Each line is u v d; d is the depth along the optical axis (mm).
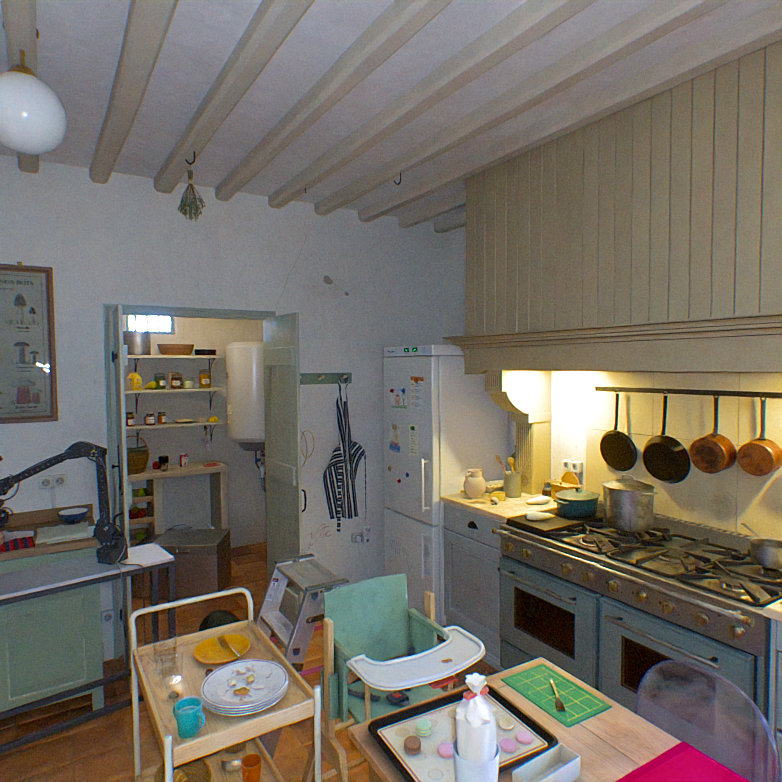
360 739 1470
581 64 1998
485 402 3760
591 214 2599
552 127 2541
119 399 2973
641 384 3042
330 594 2046
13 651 2624
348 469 4029
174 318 5025
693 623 2130
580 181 2644
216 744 1470
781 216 1940
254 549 5299
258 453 5457
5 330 2989
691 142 2200
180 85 2248
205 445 5110
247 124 2615
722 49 1911
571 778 1312
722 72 2089
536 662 1841
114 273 3263
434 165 3173
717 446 2605
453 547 3495
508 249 3062
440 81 2118
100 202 3212
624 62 2103
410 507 3775
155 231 3372
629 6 1773
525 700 1634
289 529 3541
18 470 3048
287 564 2766
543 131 2586
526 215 2942
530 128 2652
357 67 1980
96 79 2195
